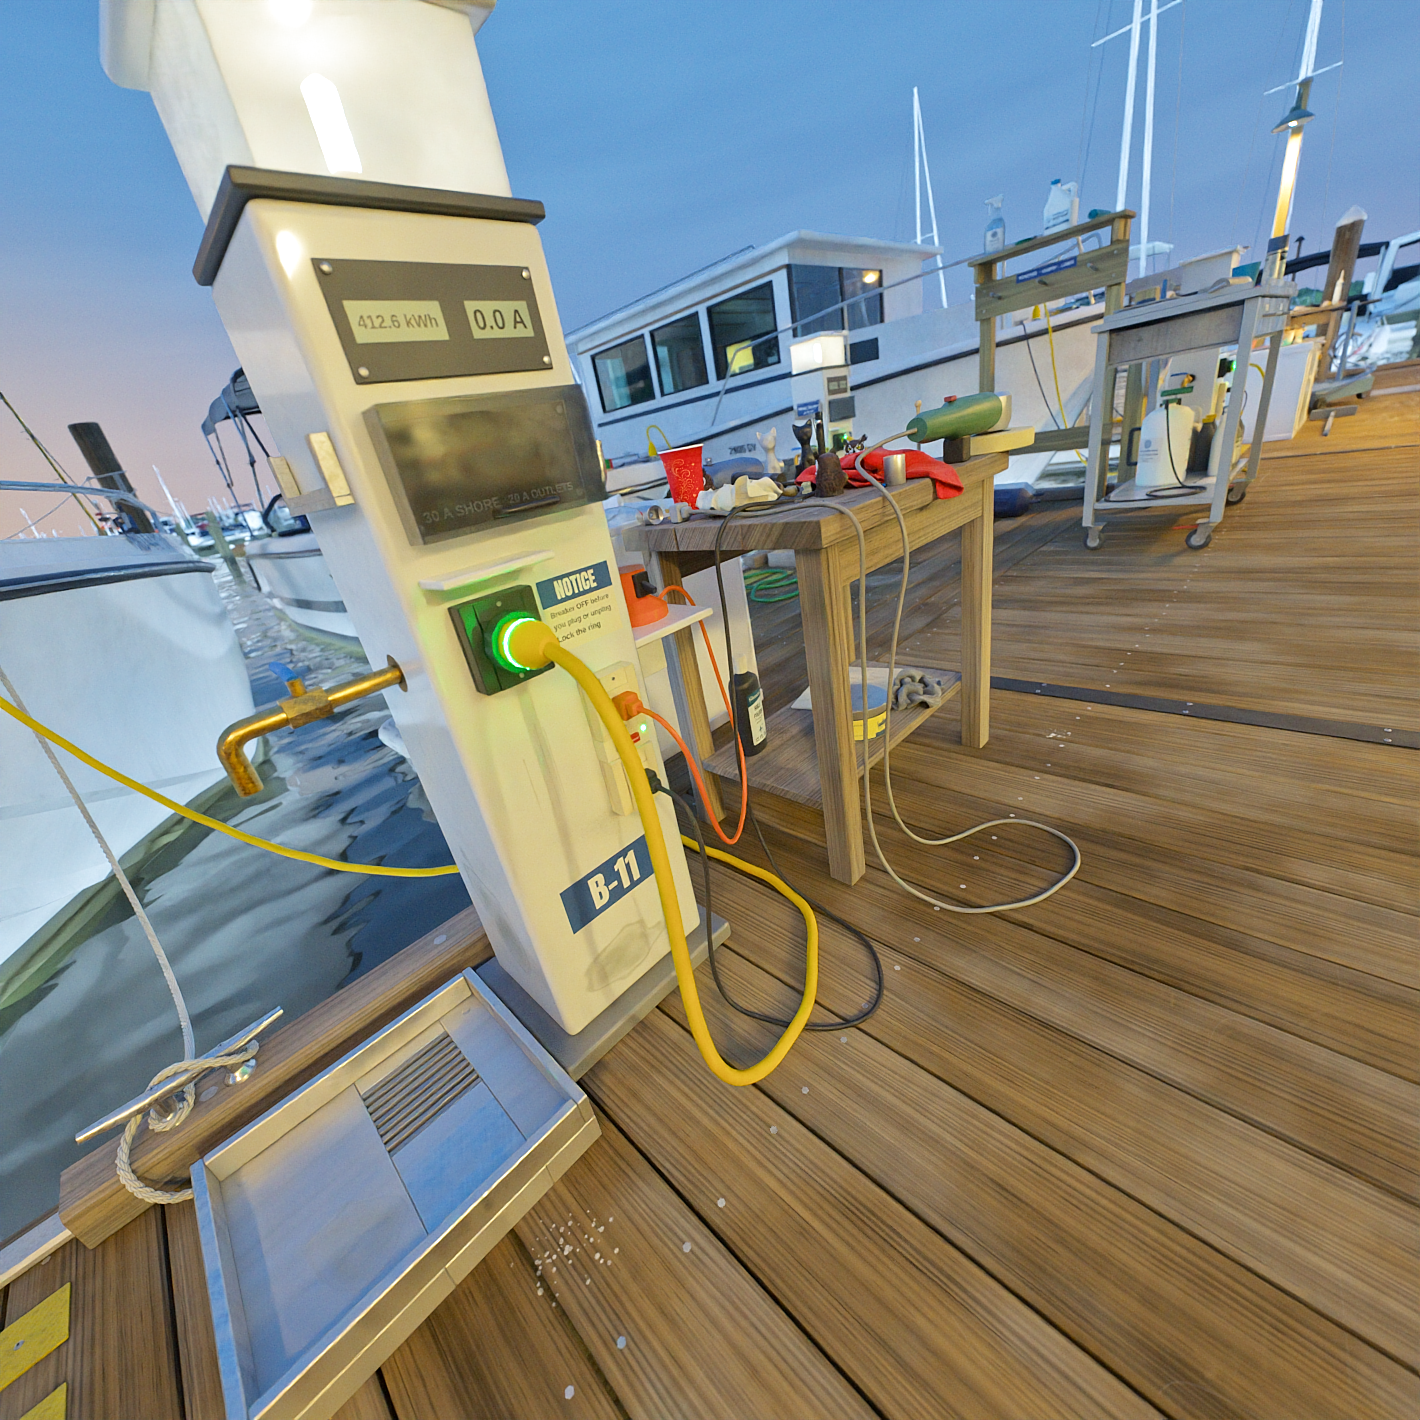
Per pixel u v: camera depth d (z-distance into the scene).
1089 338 4.331
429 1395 0.545
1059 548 2.739
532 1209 0.668
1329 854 0.912
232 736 0.574
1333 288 7.675
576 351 6.739
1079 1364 0.491
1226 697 1.359
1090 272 3.140
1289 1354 0.476
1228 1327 0.495
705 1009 0.861
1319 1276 0.512
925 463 0.987
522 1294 0.600
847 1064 0.752
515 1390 0.538
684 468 1.013
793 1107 0.717
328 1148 0.736
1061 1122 0.651
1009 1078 0.702
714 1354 0.536
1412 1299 0.491
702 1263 0.597
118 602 1.805
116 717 1.790
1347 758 1.099
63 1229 0.724
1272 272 2.489
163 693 2.057
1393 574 1.810
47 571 1.538
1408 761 1.065
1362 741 1.137
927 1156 0.645
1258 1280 0.516
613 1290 0.590
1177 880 0.919
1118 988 0.779
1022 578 2.432
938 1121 0.674
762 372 5.223
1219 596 1.896
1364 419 4.434
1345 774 1.062
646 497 3.519
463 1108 0.752
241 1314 0.587
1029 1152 0.632
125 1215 0.724
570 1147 0.694
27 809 1.490
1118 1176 0.599
